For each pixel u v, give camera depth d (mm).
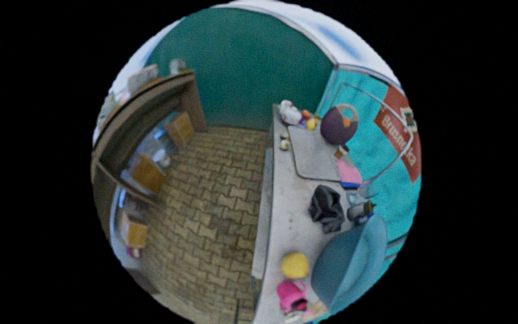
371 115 347
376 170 361
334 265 94
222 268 583
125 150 376
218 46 550
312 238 222
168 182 1043
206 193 1047
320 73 734
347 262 68
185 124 1351
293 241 220
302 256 156
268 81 1050
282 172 360
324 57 488
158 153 1041
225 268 590
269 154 1250
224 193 1078
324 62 558
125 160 445
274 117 628
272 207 285
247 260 673
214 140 1593
